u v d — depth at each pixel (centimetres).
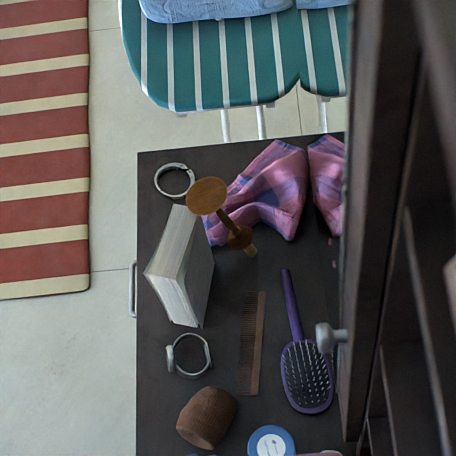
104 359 199.8
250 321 118.6
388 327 61.1
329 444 109.1
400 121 37.6
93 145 231.2
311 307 118.7
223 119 203.3
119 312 205.3
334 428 110.0
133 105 236.2
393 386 62.6
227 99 131.3
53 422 193.7
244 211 123.2
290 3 136.6
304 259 122.5
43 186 225.4
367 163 40.8
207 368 115.4
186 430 107.3
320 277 120.8
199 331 119.1
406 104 36.5
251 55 135.0
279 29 136.9
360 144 43.1
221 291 121.7
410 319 59.8
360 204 46.3
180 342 118.6
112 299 207.3
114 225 217.7
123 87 239.9
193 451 110.8
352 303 60.0
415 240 43.2
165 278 104.7
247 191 125.7
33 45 251.0
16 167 229.6
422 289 41.8
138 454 111.6
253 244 124.8
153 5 136.0
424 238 43.2
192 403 109.4
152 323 120.6
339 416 110.7
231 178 131.0
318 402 110.6
